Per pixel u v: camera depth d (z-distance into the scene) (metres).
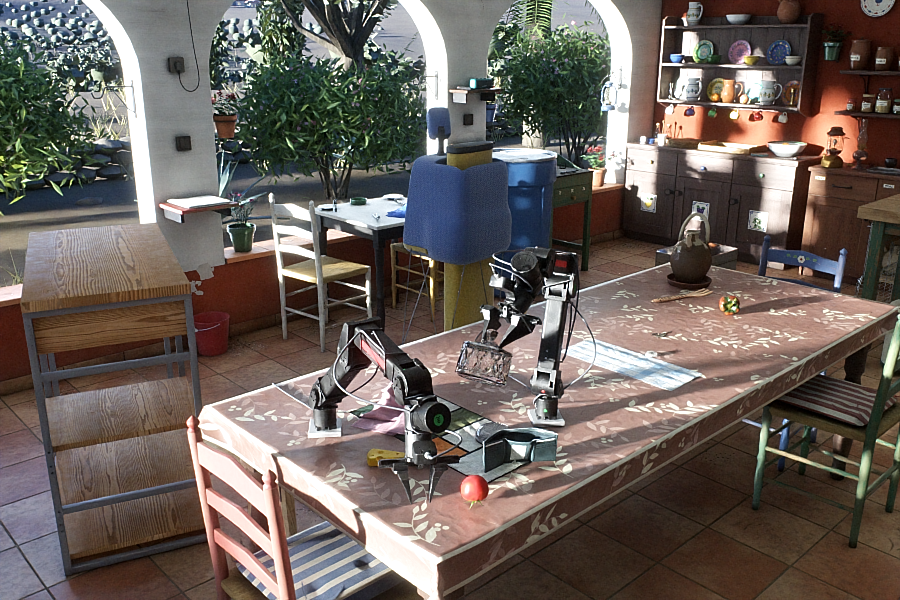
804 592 2.705
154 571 2.802
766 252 3.728
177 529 2.930
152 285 2.646
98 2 4.116
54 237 3.283
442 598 1.594
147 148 4.422
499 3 5.937
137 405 2.964
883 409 2.775
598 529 3.051
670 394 2.405
